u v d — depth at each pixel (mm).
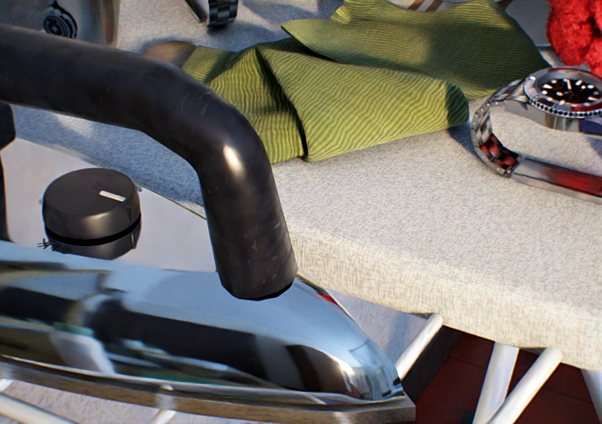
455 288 540
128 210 510
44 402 990
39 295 498
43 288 497
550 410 1756
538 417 1746
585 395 1779
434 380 1810
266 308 483
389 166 607
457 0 741
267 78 654
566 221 568
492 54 672
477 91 644
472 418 1708
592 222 567
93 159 569
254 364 484
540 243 555
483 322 540
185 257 498
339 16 719
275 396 489
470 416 1710
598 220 568
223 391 492
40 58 480
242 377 487
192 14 740
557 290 528
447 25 703
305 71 628
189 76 469
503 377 1173
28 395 969
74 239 510
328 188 593
